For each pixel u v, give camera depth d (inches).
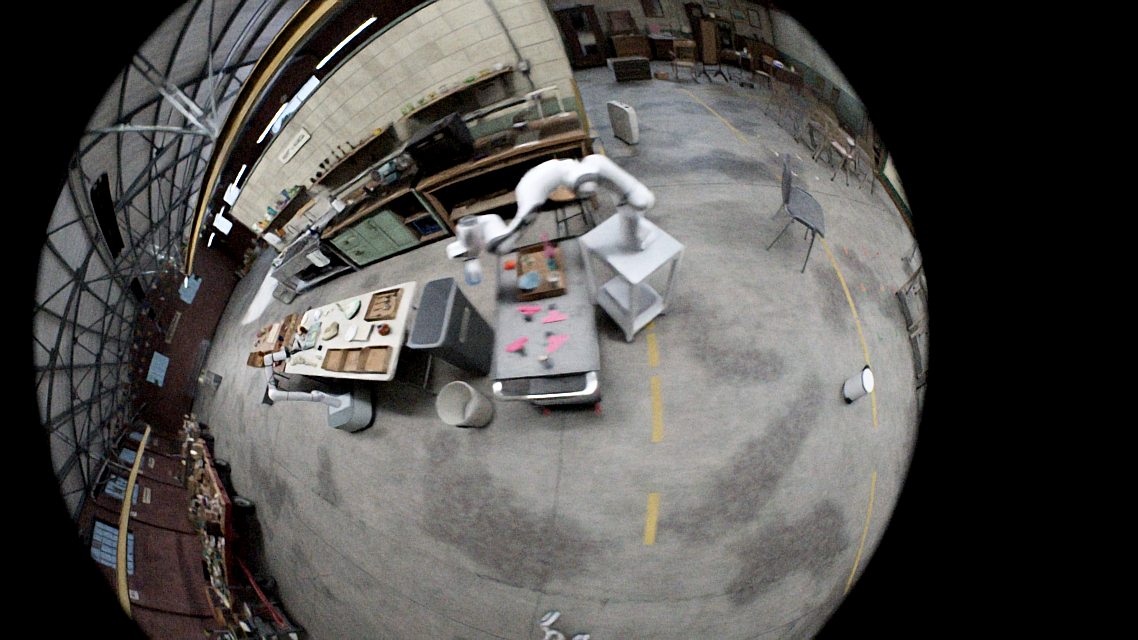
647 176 86.63
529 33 47.67
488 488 68.25
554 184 32.06
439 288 71.41
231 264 616.50
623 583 40.96
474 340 74.38
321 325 91.67
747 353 48.62
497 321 50.77
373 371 63.58
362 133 89.87
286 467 115.56
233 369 251.99
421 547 67.58
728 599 23.20
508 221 110.60
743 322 51.74
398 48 54.38
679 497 45.09
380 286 135.28
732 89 80.20
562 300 46.25
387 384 102.63
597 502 54.29
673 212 75.12
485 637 45.47
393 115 82.45
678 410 54.06
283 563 88.45
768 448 36.68
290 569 84.73
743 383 46.85
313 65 179.25
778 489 30.31
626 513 49.74
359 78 64.47
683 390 55.25
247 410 175.23
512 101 73.74
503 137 79.19
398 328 68.31
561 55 53.50
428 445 82.74
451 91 67.71
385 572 67.54
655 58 141.80
